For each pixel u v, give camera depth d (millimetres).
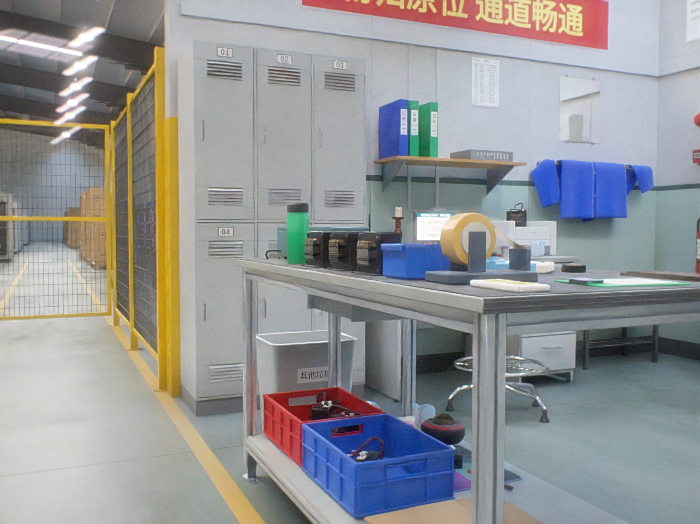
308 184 3469
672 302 1255
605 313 1203
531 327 1137
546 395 3735
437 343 4340
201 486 2399
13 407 3448
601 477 2494
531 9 4523
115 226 6309
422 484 1822
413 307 1341
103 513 2166
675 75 4888
